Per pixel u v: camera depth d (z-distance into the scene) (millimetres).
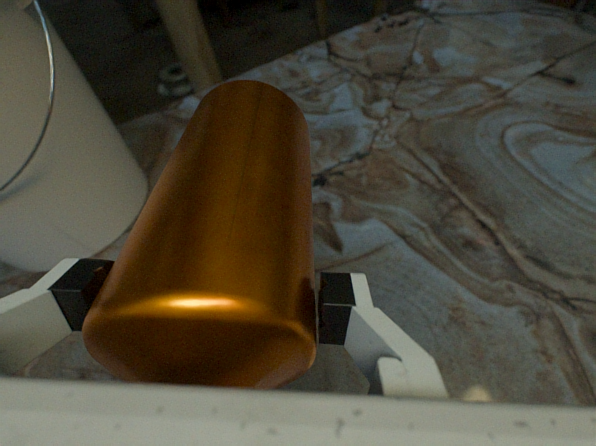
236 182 98
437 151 431
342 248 357
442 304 305
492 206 366
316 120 507
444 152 428
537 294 300
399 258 341
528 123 442
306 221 113
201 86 938
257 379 81
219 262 76
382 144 453
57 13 3539
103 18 3240
